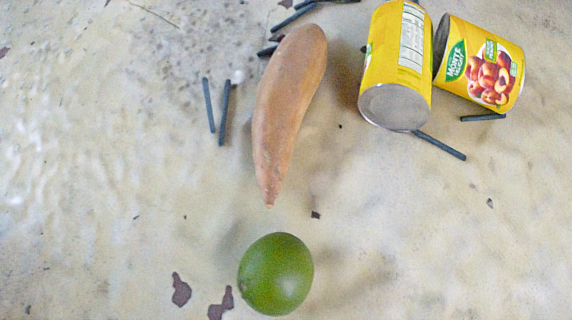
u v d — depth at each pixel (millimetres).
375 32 324
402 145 344
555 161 332
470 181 328
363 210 322
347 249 309
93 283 299
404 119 323
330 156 341
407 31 302
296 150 345
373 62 308
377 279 299
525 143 341
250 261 250
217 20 408
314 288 298
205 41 396
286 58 316
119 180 337
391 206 322
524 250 299
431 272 298
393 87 287
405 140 346
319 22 402
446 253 304
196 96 370
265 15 408
